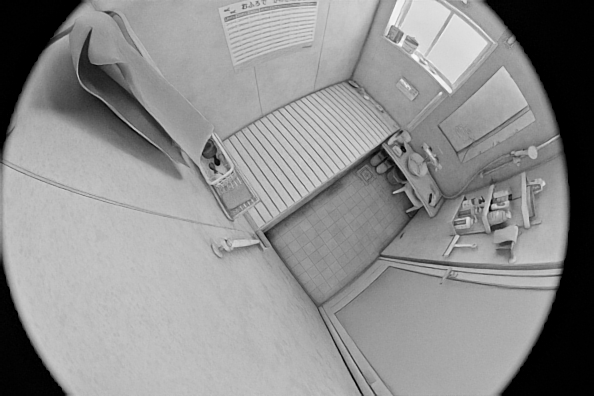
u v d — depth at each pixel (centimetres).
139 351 6.3
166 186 29.8
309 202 169.1
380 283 117.3
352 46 97.3
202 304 18.8
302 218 166.1
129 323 7.4
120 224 12.9
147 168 25.0
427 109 90.5
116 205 13.4
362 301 113.1
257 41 64.6
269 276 67.3
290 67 96.7
